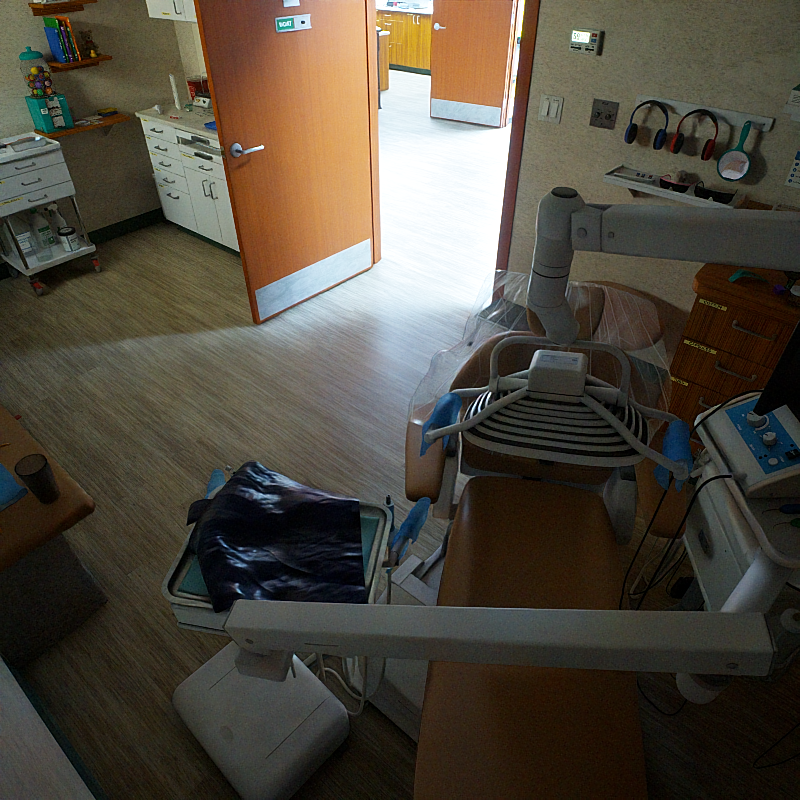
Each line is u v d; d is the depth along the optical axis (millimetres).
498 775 1100
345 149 3269
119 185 4181
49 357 3118
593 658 662
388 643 738
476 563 1513
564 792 1076
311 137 3053
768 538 820
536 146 2739
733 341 1949
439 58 6544
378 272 3883
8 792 816
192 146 3702
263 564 962
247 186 2889
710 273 1977
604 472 1785
